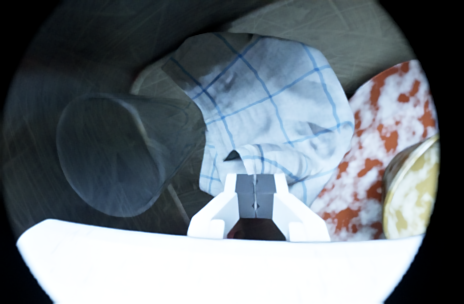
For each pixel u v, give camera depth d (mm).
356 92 155
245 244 59
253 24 171
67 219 126
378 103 160
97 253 60
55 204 122
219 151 173
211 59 185
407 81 147
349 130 150
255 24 171
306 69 153
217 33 171
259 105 172
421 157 165
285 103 176
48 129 130
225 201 86
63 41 105
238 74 185
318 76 148
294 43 153
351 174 191
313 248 54
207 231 73
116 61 162
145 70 202
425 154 163
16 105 105
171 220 230
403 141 170
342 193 197
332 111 146
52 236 66
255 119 170
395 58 154
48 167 124
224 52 176
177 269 53
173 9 125
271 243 58
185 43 178
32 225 103
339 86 144
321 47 166
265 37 159
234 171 157
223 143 173
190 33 169
